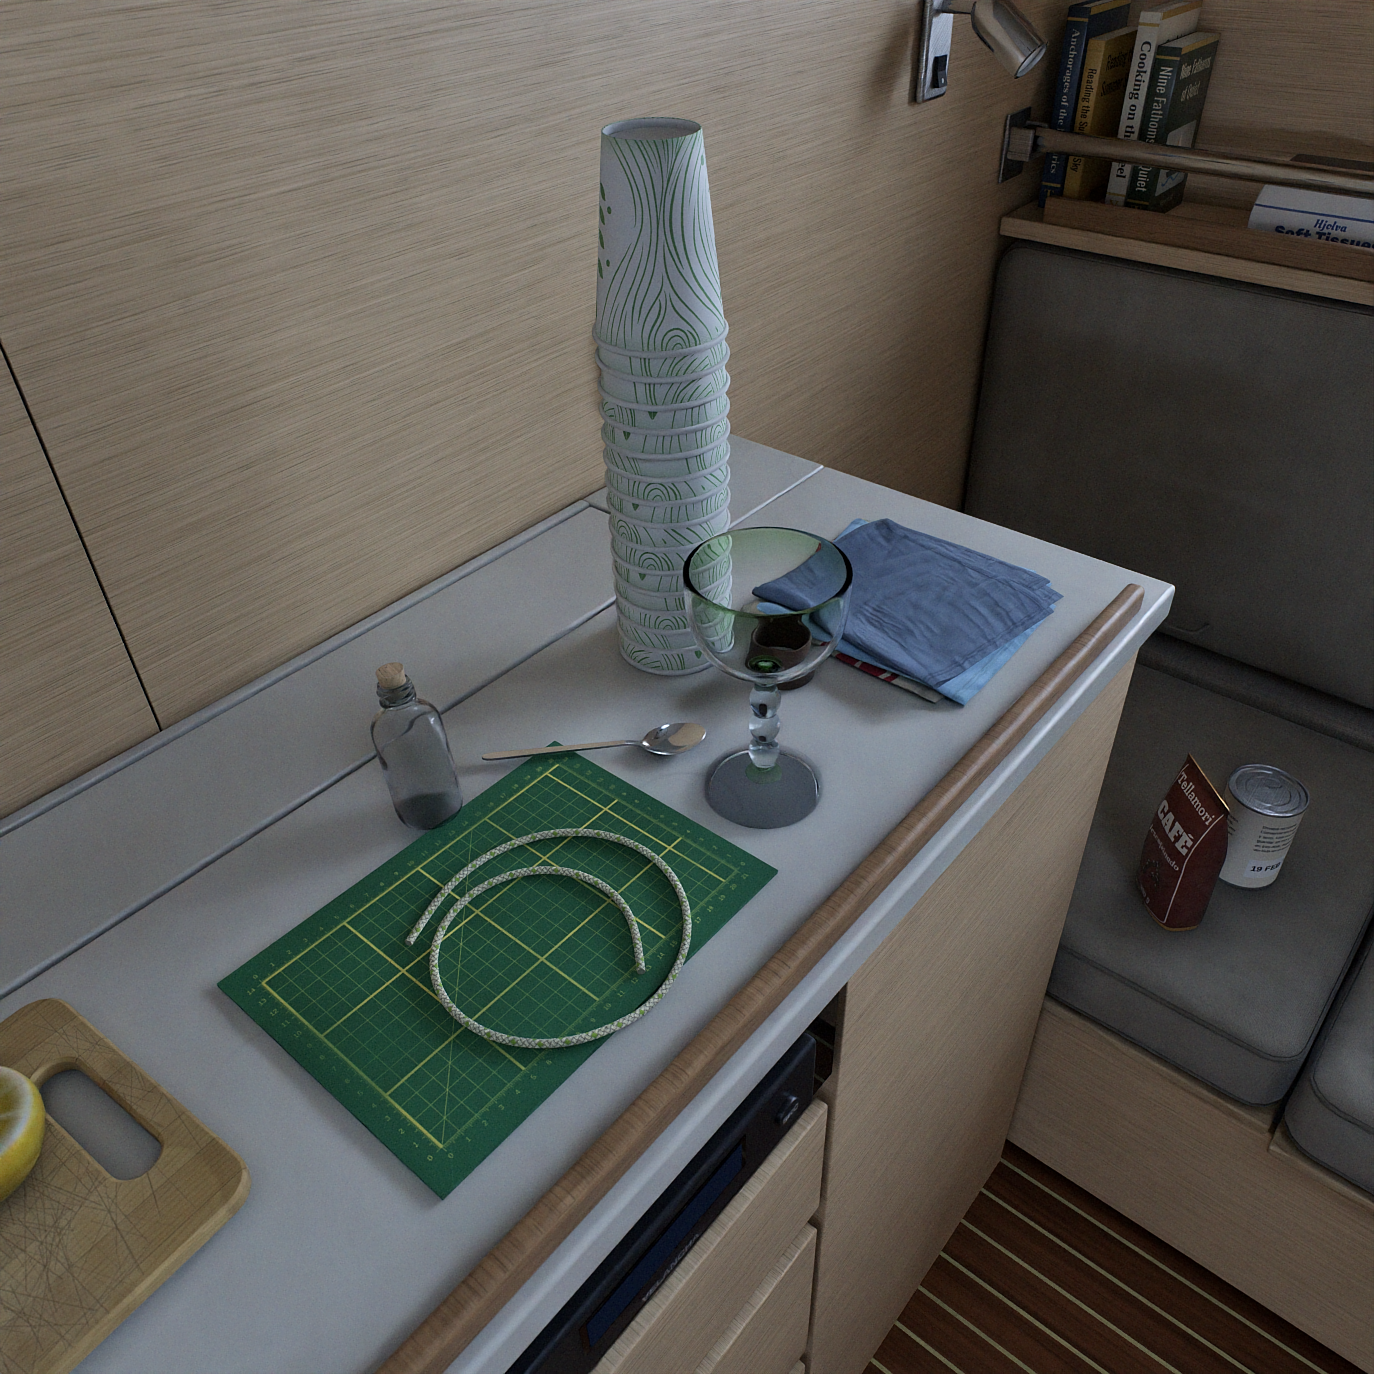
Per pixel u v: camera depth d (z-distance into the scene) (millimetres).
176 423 668
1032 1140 1355
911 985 745
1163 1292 1319
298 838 655
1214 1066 1086
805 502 952
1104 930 1144
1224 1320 1293
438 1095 518
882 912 602
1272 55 1269
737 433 1117
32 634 650
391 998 561
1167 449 1350
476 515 886
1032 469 1481
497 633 813
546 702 748
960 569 840
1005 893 852
